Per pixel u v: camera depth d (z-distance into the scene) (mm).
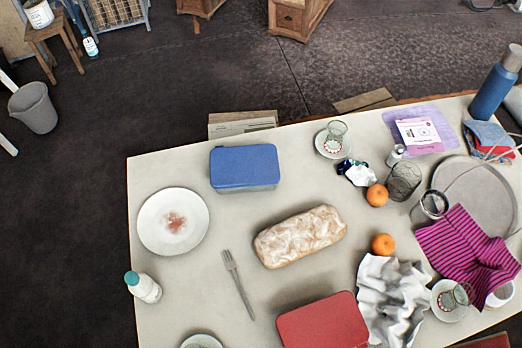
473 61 2353
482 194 917
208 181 974
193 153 1028
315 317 707
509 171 960
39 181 1867
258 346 734
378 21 2613
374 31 2533
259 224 900
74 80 2337
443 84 2206
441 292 773
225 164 925
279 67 2305
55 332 1404
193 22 2646
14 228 1701
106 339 1397
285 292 801
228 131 1425
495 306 715
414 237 862
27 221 1724
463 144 1021
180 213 917
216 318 772
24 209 1766
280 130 1065
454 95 2149
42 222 1720
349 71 2274
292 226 835
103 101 2197
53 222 1720
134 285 680
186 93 2197
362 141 1035
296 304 785
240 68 2310
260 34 2520
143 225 890
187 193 936
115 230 1692
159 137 2008
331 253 850
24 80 2390
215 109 2111
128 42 2546
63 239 1666
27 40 1937
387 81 2219
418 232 856
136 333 1416
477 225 864
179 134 2014
